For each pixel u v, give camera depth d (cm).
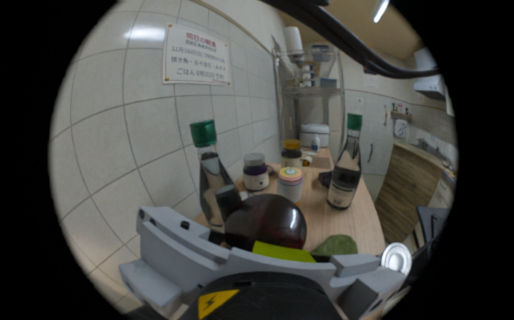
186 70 19.5
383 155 153.5
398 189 56.6
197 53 20.4
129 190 12.8
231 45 29.8
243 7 28.8
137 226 6.0
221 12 20.9
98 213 6.8
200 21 17.2
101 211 7.4
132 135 13.1
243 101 40.3
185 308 15.1
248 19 34.2
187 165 23.8
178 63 17.4
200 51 20.9
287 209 12.2
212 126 13.8
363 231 14.9
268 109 61.6
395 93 102.5
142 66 11.4
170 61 15.7
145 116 14.7
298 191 23.8
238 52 33.6
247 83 41.3
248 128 45.2
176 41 14.9
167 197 19.5
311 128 119.1
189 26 15.6
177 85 18.9
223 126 32.9
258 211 12.3
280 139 81.7
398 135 119.2
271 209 12.3
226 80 31.0
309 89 72.1
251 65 42.2
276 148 79.1
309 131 120.9
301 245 9.8
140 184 14.7
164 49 13.5
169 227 5.3
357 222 17.4
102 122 8.0
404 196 49.1
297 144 32.5
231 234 11.3
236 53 32.8
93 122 6.5
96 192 7.2
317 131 117.0
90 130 6.2
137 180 14.3
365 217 17.6
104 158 9.0
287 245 9.7
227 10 22.7
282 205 12.6
